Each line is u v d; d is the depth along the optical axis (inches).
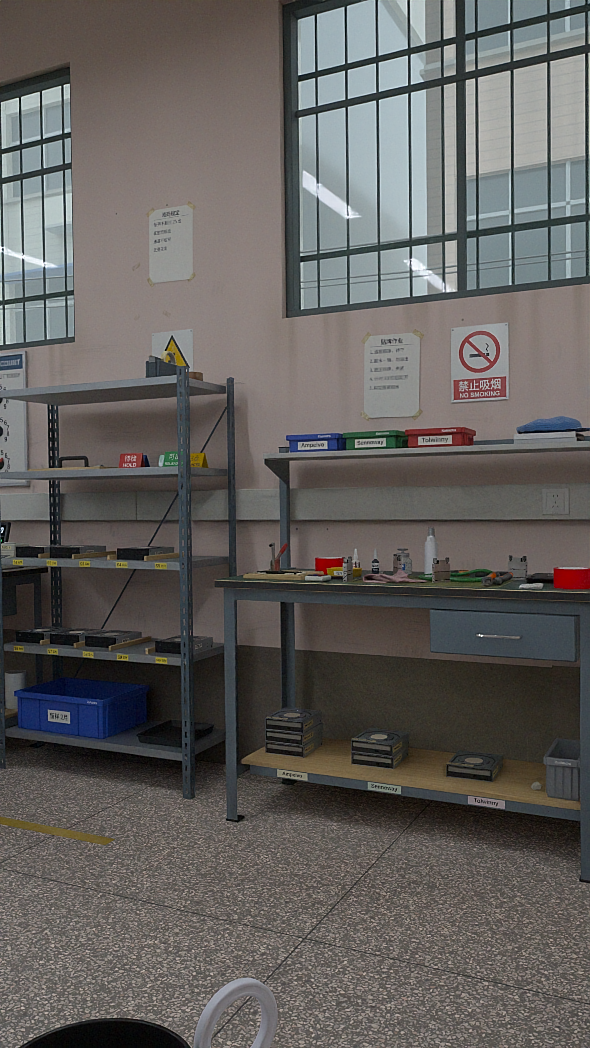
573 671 113.50
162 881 94.96
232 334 134.45
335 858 100.52
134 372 142.65
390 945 80.76
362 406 125.46
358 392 125.66
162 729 133.09
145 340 141.53
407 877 95.25
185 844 105.15
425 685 122.34
